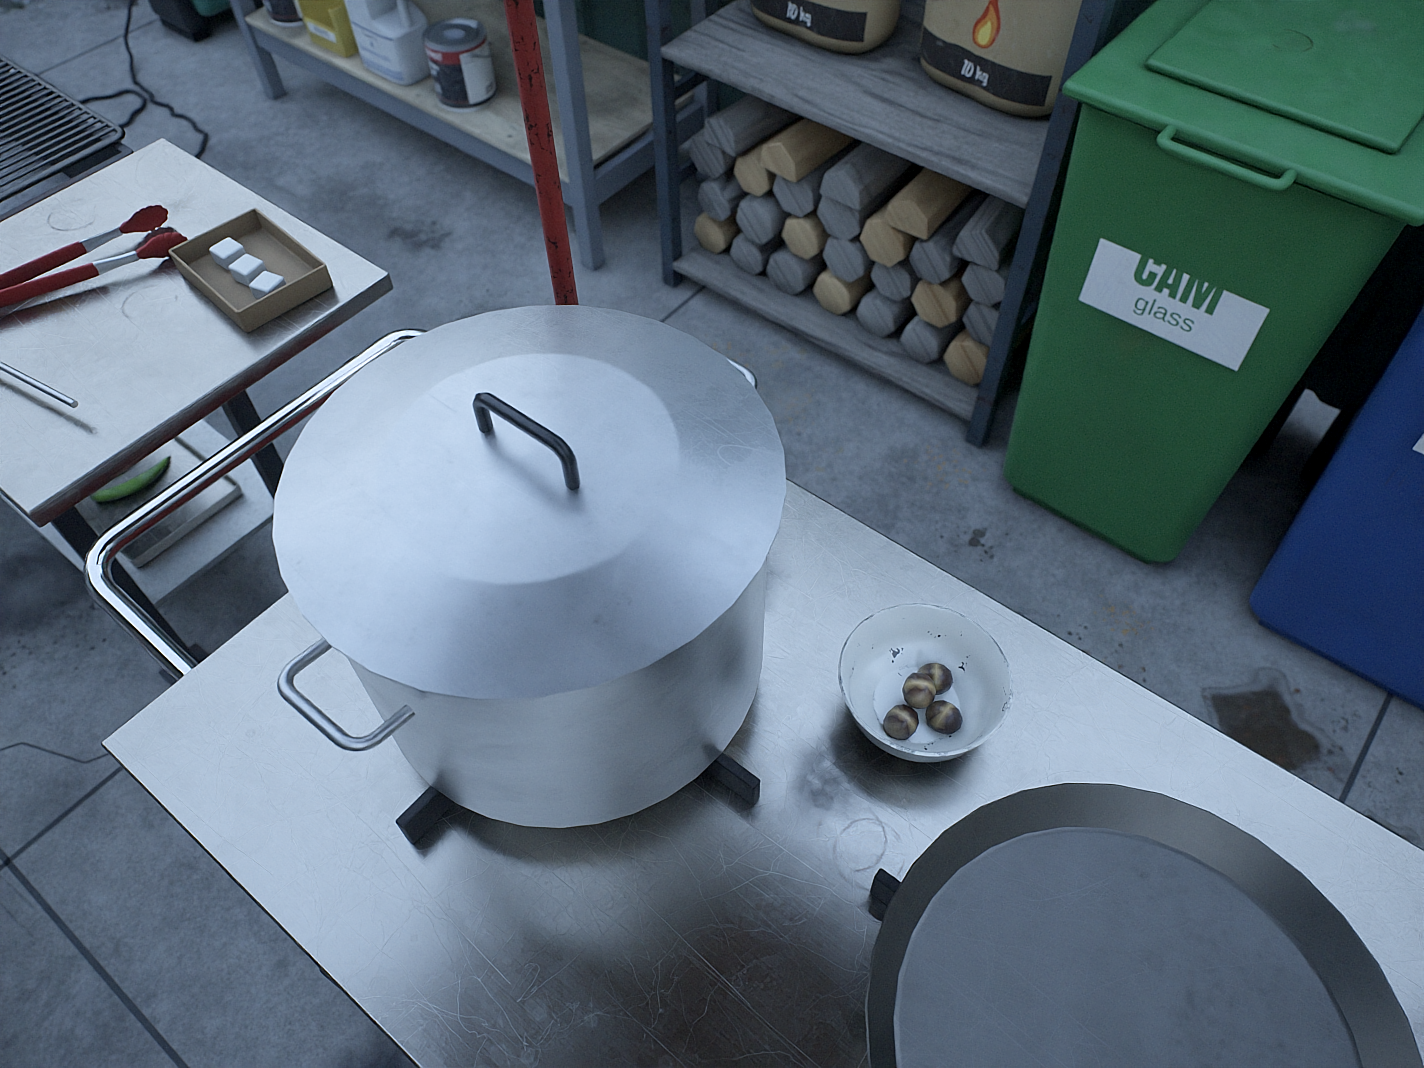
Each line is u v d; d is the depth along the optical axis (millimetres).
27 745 1817
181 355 1101
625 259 2596
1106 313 1668
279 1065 1509
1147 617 1951
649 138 2509
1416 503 1541
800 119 2275
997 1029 700
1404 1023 672
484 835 825
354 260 1192
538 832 826
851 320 2334
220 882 1670
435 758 727
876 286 2214
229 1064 1510
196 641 1941
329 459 702
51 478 1000
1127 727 875
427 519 658
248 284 1155
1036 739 869
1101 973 721
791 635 933
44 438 1031
